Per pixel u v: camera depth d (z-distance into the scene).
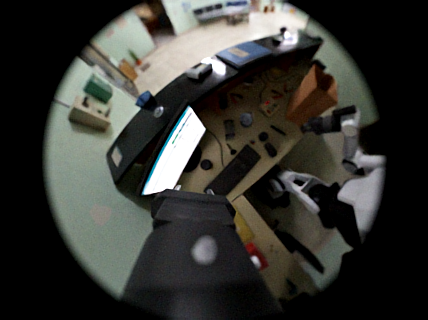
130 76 1.972
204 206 0.110
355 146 0.205
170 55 2.039
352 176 0.973
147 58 2.284
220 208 0.111
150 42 1.935
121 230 0.302
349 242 0.128
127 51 1.711
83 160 0.296
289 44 0.363
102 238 0.204
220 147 0.670
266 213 1.229
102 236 0.209
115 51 1.438
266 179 1.139
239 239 0.057
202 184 0.658
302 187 0.449
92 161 0.350
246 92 0.695
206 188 0.631
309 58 0.621
